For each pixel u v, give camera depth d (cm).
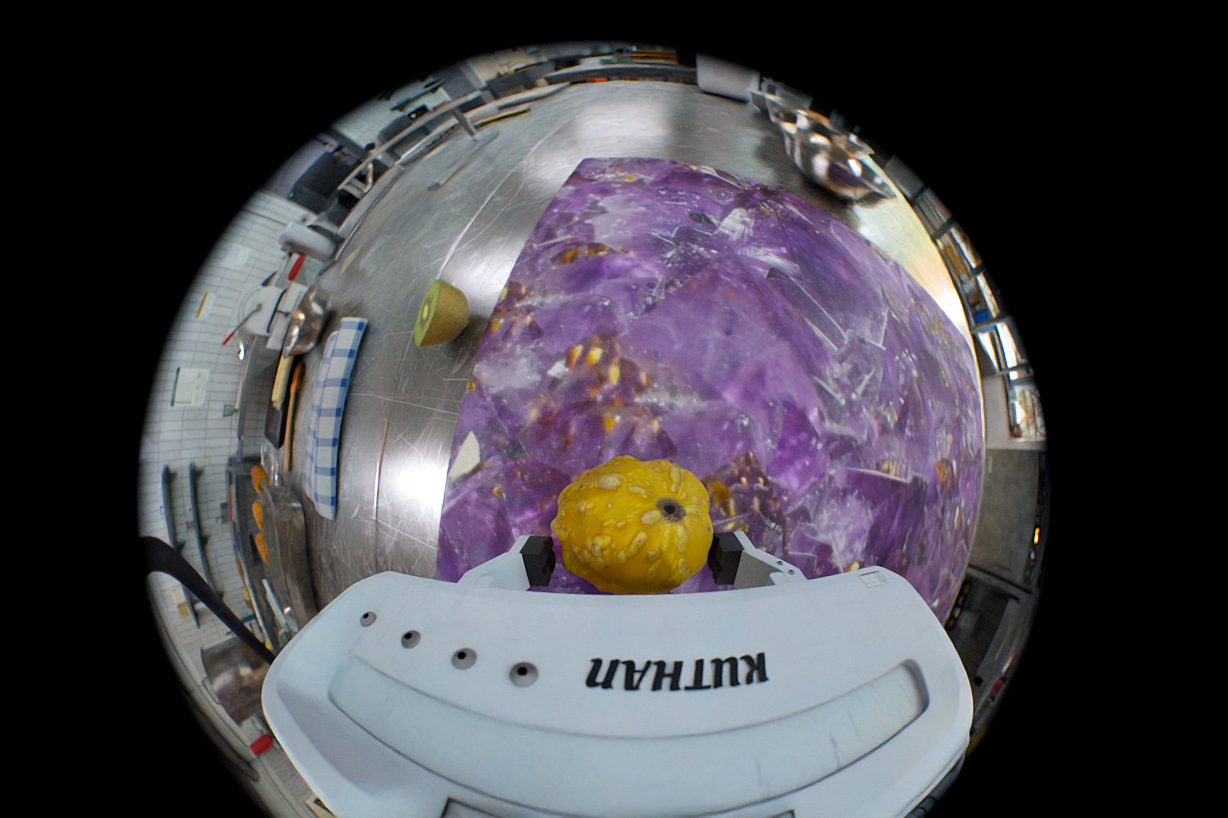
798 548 13.4
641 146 10.3
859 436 11.6
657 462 10.4
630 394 14.5
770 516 13.6
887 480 11.2
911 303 7.0
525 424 16.0
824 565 13.0
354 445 20.4
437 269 16.4
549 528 16.4
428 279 16.7
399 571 20.4
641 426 14.6
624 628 5.5
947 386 7.2
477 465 17.0
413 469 18.6
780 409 12.8
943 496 9.1
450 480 17.6
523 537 11.5
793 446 12.9
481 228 15.1
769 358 12.5
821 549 13.0
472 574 8.8
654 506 8.6
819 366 11.7
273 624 89.7
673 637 5.1
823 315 10.9
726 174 9.5
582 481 11.1
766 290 11.7
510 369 15.8
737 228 11.1
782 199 8.8
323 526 23.8
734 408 13.4
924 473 9.8
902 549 11.1
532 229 14.4
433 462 18.0
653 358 14.0
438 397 17.4
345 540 22.4
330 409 18.6
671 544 8.2
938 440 8.8
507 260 15.1
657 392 14.2
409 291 17.3
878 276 7.9
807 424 12.5
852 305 9.9
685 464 14.4
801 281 10.8
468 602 6.4
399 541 19.9
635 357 14.2
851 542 12.4
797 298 11.2
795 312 11.5
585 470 15.5
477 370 16.3
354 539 21.8
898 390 9.9
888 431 10.7
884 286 8.0
